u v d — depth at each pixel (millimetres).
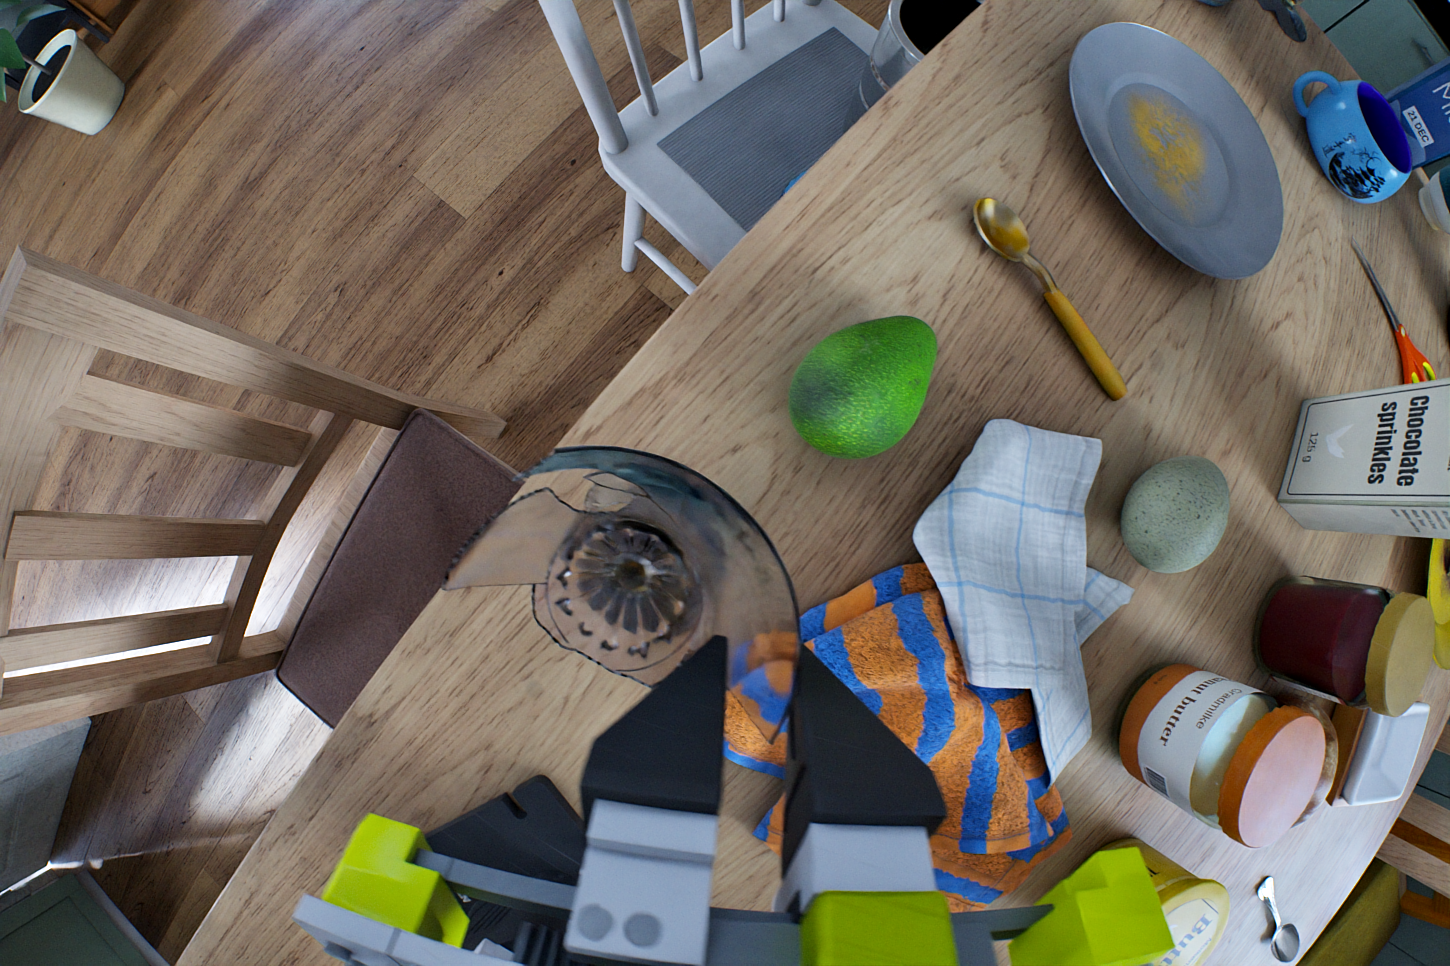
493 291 1050
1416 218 288
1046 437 272
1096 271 289
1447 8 493
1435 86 186
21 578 1050
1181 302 288
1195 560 234
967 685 248
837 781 99
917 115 292
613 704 287
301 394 441
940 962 66
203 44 1079
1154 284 289
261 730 1035
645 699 121
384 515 589
